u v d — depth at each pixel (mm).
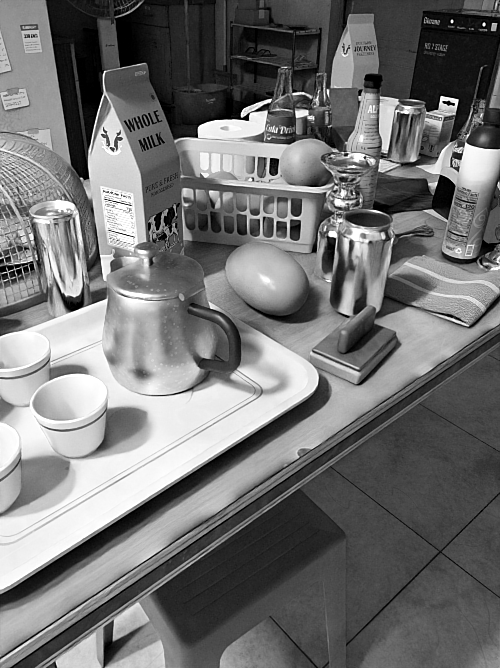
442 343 656
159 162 674
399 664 1078
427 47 2797
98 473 477
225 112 4676
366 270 651
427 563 1261
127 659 1077
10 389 521
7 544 418
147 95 666
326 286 765
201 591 715
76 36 5100
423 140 1287
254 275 664
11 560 407
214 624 679
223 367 530
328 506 1387
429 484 1451
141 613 1153
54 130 2088
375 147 874
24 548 415
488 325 690
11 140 754
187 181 799
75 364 603
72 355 616
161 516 446
